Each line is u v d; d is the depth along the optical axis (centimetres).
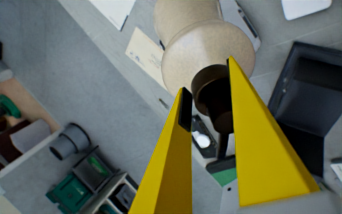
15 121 467.8
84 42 203.2
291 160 5.8
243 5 45.5
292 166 5.7
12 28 258.9
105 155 317.2
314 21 40.8
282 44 45.6
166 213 8.6
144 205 8.9
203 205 250.0
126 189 305.5
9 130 395.6
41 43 243.5
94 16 69.5
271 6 43.0
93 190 284.9
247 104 8.6
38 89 315.2
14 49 286.0
